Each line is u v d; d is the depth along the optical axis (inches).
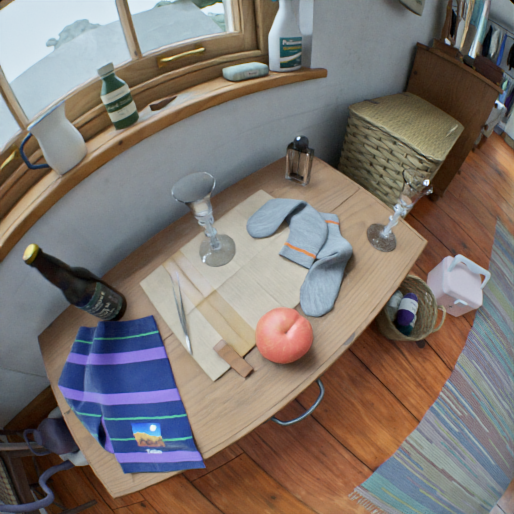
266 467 22.76
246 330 14.02
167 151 16.21
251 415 11.54
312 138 27.52
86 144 12.43
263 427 26.08
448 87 22.25
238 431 11.05
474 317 29.81
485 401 20.79
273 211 17.68
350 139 23.92
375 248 16.49
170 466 9.53
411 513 12.81
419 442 21.00
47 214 11.66
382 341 30.72
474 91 17.96
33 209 9.73
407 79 29.81
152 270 16.66
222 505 19.10
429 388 25.57
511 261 33.97
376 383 27.66
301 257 15.86
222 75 16.53
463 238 38.61
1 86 4.10
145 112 13.48
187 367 13.14
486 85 14.74
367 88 25.54
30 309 14.37
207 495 20.09
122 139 11.85
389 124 18.80
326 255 15.06
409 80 28.25
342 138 32.32
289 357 10.98
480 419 19.25
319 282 14.96
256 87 15.30
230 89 14.22
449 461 16.97
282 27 12.00
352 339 13.40
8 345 13.17
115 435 9.94
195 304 15.02
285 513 17.94
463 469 14.59
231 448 24.54
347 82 22.26
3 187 8.91
